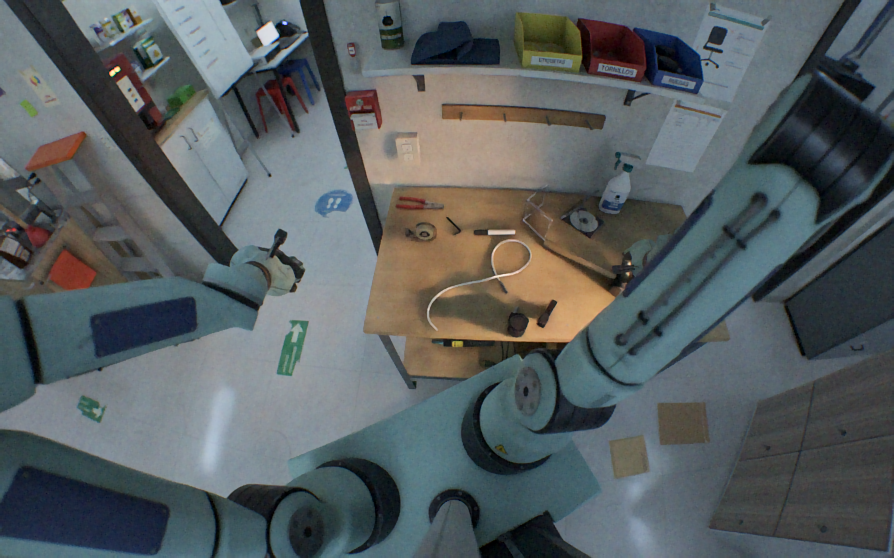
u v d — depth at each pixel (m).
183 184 1.395
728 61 0.685
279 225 2.263
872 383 0.752
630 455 1.418
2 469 0.112
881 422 0.642
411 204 1.205
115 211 1.177
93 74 0.780
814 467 0.816
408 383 1.568
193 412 1.567
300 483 0.450
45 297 0.171
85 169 0.980
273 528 0.307
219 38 1.785
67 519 0.137
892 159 0.123
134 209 1.395
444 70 0.669
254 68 2.268
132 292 0.243
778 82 0.687
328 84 0.889
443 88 0.914
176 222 1.497
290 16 2.637
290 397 1.631
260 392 1.642
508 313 0.970
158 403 1.583
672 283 0.265
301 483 0.449
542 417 0.397
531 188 1.245
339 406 1.609
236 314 0.356
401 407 1.605
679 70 0.638
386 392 1.646
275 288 0.504
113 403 1.562
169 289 0.282
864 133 0.128
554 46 0.729
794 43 0.576
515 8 0.689
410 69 0.670
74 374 0.192
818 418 0.939
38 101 0.771
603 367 0.335
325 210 2.314
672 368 1.639
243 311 0.365
